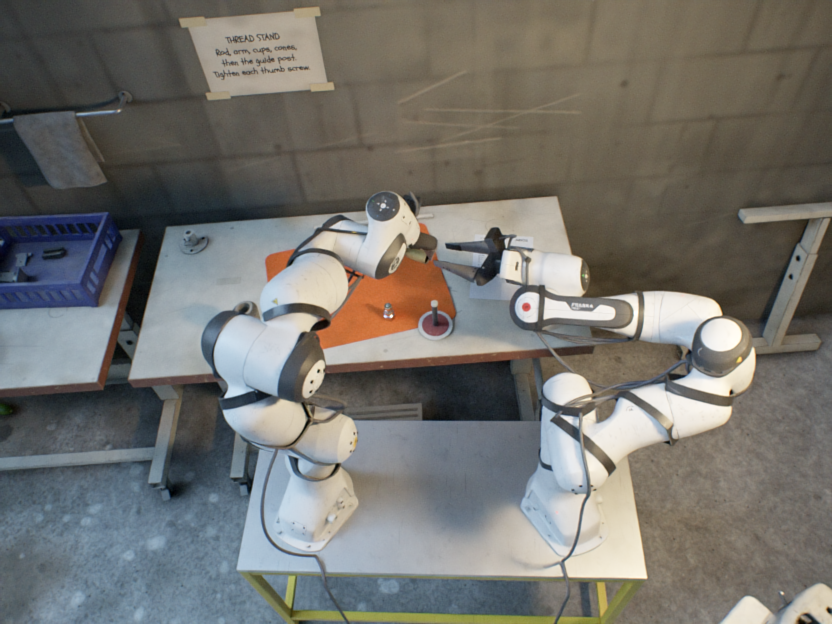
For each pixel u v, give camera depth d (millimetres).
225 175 1927
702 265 2357
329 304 1159
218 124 1786
